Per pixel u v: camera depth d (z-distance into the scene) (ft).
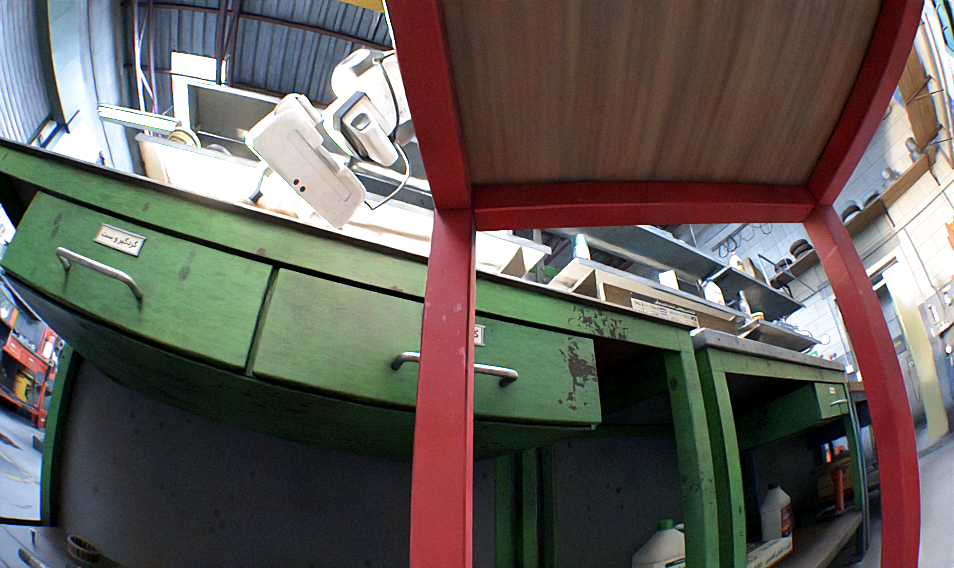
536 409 1.498
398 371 1.337
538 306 1.768
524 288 1.787
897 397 0.534
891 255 8.408
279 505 2.315
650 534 3.508
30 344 6.166
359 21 11.188
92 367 1.939
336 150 4.204
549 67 0.735
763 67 0.663
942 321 5.344
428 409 0.693
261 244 1.313
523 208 0.964
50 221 0.817
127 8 7.846
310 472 2.588
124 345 0.989
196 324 1.058
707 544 1.431
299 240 1.401
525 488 3.127
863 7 0.432
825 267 0.867
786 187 0.950
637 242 5.661
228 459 2.305
